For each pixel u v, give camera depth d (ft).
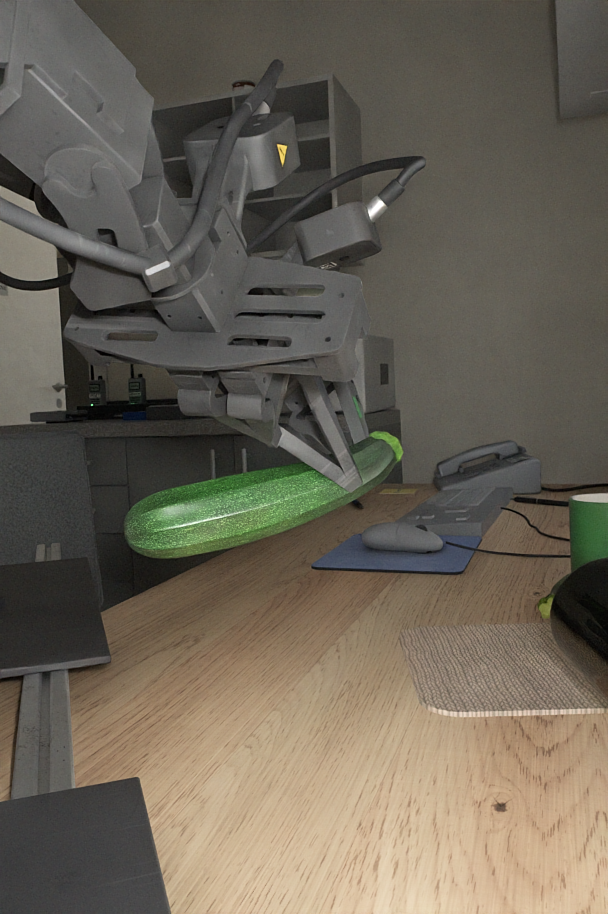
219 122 1.302
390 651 2.143
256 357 1.132
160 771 1.502
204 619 2.523
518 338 7.679
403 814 1.316
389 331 8.091
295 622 2.451
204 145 1.216
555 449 7.660
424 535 3.312
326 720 1.707
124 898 0.934
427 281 7.918
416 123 7.813
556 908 1.065
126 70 0.917
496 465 5.256
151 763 1.537
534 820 1.283
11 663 1.802
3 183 1.836
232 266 1.190
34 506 5.586
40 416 7.730
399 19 7.776
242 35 8.321
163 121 7.953
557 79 7.353
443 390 7.964
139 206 1.020
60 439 5.819
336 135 7.131
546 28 7.345
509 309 7.682
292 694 1.863
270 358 1.123
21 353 12.929
